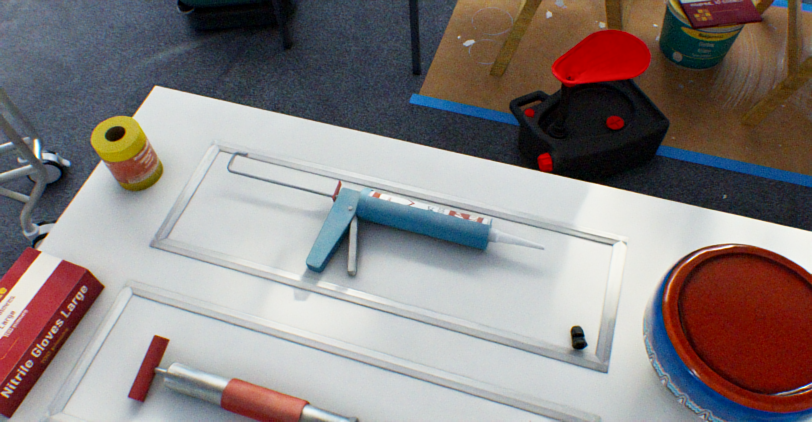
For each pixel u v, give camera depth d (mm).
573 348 1013
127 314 1069
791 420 800
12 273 1044
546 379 987
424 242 1128
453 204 1168
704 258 906
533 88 2355
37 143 1923
